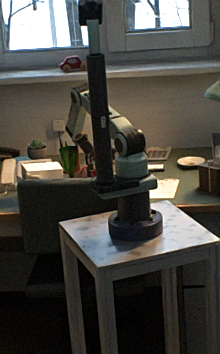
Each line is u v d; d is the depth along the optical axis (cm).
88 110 248.4
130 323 326.4
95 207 266.6
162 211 258.2
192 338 292.3
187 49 334.4
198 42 331.2
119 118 237.6
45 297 286.8
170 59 336.8
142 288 282.2
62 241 255.6
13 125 340.0
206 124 334.2
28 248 274.0
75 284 260.5
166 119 334.6
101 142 224.9
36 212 269.0
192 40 331.2
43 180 266.6
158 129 336.4
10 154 336.9
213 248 233.1
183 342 295.0
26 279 365.0
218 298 239.2
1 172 308.2
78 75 325.1
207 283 239.0
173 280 273.5
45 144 342.0
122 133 231.5
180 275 285.6
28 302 367.9
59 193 265.9
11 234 282.7
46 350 307.7
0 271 364.4
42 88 333.6
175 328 279.8
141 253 228.2
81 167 321.6
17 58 340.6
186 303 287.5
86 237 242.3
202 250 232.2
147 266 227.2
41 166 285.7
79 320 265.1
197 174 302.8
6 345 335.0
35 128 339.8
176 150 334.3
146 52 336.0
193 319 289.6
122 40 333.0
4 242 352.6
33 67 341.9
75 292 261.8
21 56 340.1
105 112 222.5
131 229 235.4
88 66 218.5
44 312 360.3
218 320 241.9
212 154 325.3
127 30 334.2
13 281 365.8
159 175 305.0
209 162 277.0
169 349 281.7
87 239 240.8
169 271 272.7
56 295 285.3
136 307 358.5
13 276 364.9
